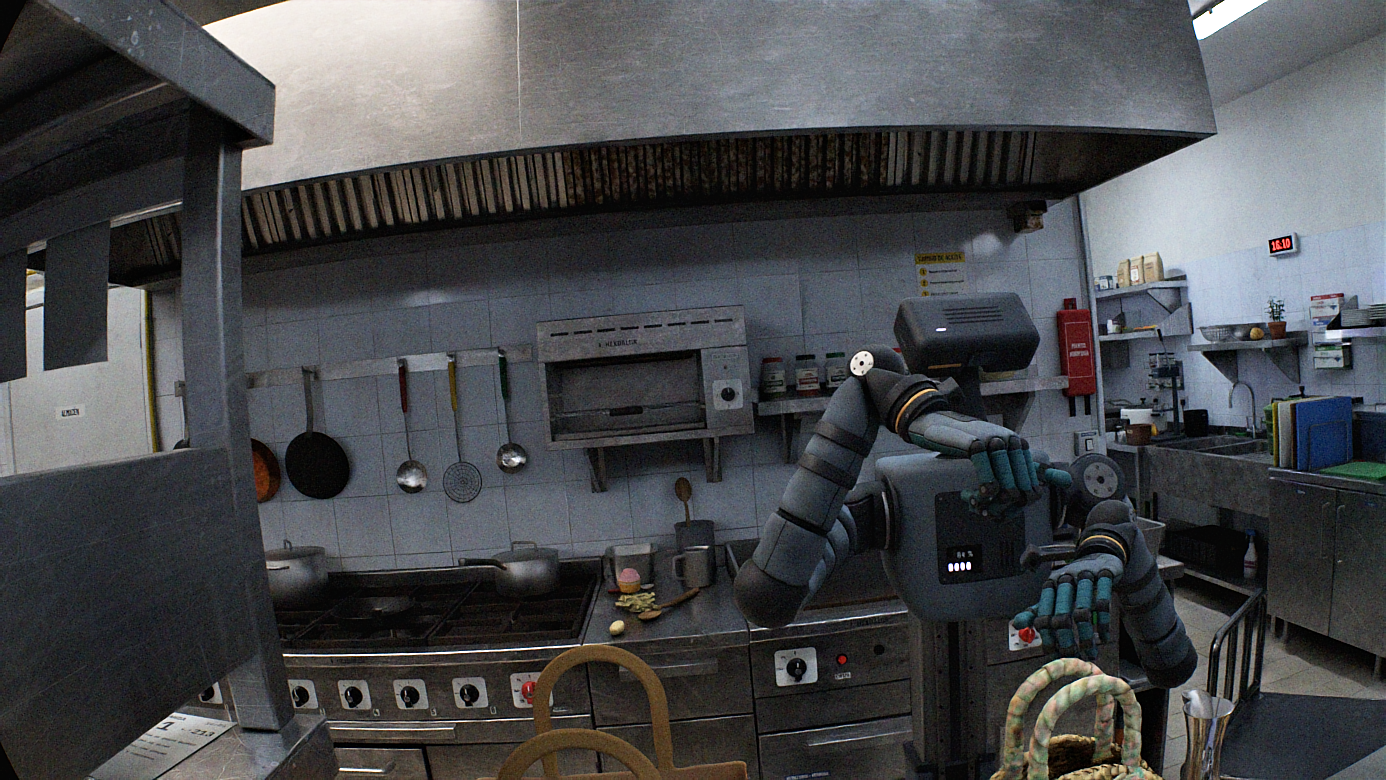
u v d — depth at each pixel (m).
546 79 1.646
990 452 0.746
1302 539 3.183
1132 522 0.923
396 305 2.636
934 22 1.711
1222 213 4.626
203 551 0.369
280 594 2.284
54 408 2.511
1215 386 4.917
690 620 2.099
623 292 2.698
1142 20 1.755
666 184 2.546
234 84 0.384
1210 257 4.826
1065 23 1.738
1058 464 1.135
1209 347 4.519
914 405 0.810
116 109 0.327
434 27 1.623
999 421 2.808
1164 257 5.379
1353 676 2.791
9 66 0.265
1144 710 2.254
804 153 2.567
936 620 1.099
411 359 2.640
